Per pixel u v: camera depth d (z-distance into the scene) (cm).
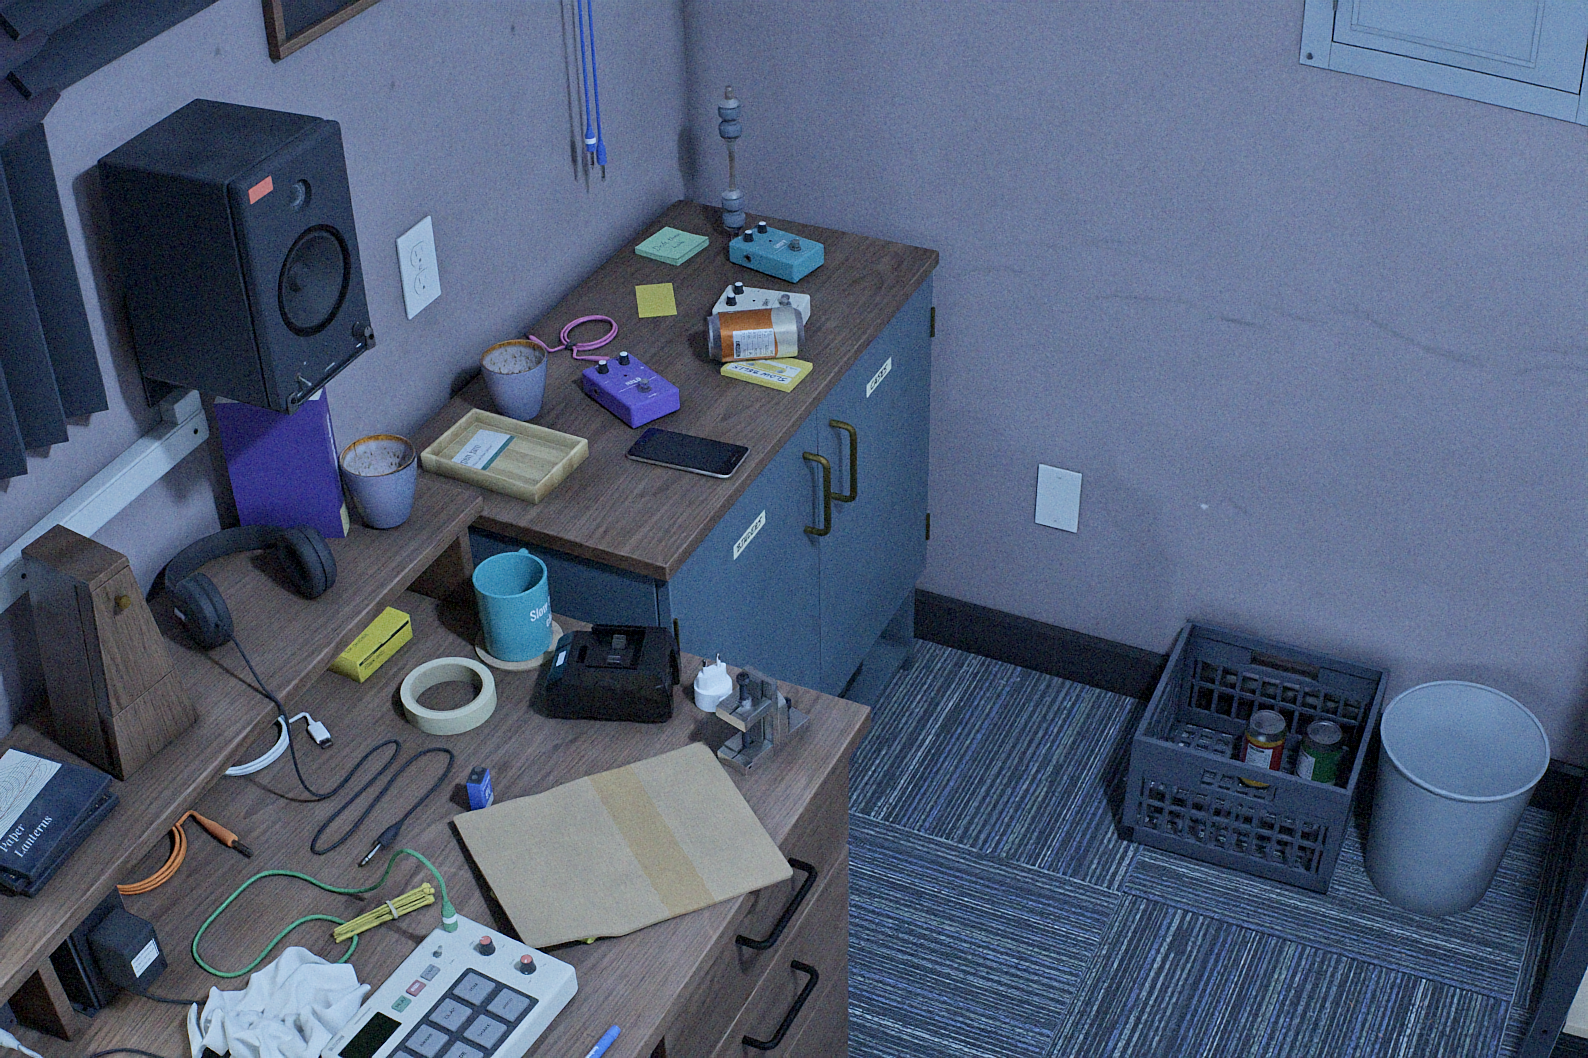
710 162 292.3
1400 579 279.6
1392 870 271.8
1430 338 255.0
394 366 234.9
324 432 199.7
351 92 211.7
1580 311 241.9
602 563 222.2
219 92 191.0
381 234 224.9
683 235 278.1
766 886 196.1
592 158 255.1
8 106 159.9
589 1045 169.6
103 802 172.2
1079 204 268.3
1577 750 281.7
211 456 206.1
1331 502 277.6
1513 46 225.3
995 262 280.2
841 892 221.0
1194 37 245.6
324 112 208.2
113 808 174.2
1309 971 266.0
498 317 254.5
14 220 165.8
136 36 171.8
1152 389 280.7
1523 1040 240.1
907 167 277.5
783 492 244.4
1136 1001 263.3
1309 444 273.7
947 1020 262.0
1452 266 247.3
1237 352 270.5
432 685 210.1
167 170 167.1
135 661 173.7
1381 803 269.2
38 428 175.8
